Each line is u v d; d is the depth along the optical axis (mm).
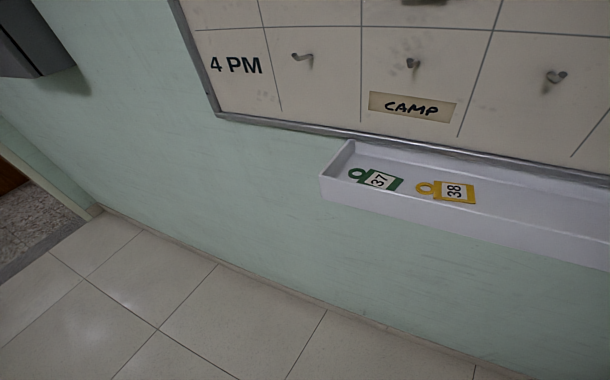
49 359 1069
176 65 402
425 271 558
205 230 1041
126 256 1496
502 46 200
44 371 1031
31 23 438
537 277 415
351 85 290
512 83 217
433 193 301
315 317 1147
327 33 255
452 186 304
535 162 261
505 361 793
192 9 295
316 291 1039
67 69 559
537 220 258
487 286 500
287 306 1198
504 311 547
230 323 1156
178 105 482
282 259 900
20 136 1292
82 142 910
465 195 292
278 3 251
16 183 2161
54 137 1038
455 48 217
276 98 352
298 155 445
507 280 457
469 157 287
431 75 244
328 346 1046
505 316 562
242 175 577
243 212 730
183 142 579
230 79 359
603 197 261
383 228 501
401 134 311
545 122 228
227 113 414
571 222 251
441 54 226
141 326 1169
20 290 1361
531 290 448
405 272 600
